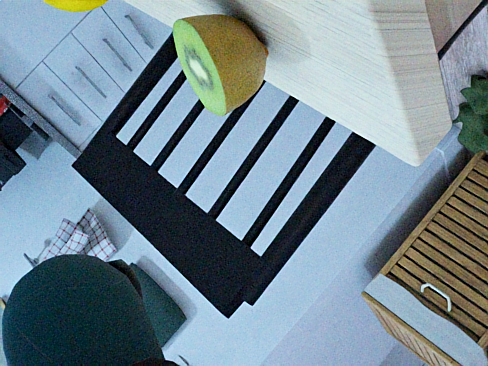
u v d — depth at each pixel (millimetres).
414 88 267
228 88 300
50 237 2487
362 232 1973
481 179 1953
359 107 301
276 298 1977
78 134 2591
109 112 2643
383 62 244
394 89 258
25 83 2312
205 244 752
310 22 263
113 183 874
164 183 842
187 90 2588
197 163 820
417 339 1805
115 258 2306
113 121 924
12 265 2496
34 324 76
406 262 1920
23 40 2221
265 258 690
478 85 1596
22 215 2614
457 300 1800
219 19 307
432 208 1967
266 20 297
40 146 2784
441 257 1883
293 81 342
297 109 2315
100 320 76
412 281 1883
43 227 2530
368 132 320
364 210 2007
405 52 248
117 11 2425
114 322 77
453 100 1882
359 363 2474
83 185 2556
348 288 2041
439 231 1926
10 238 2575
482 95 1656
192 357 1989
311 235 2038
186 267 746
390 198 1992
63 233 2347
